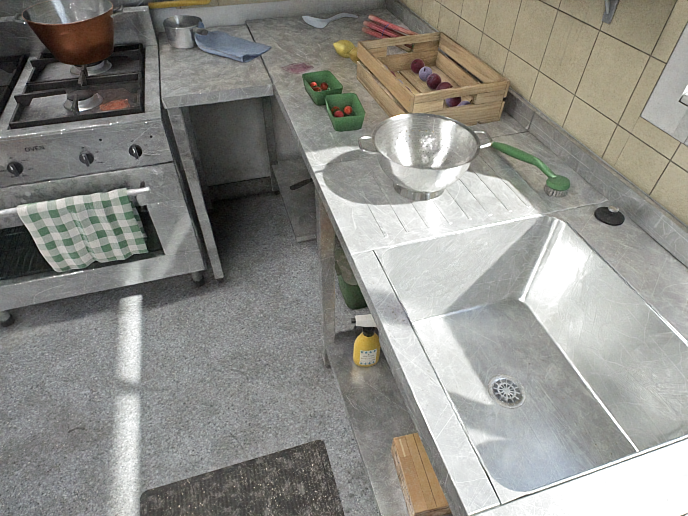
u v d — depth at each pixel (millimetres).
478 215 1012
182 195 1607
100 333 1859
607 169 1041
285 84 1479
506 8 1284
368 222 991
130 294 2008
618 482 612
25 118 1391
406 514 1240
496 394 995
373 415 1441
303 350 1810
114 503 1408
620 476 618
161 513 1383
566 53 1107
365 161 1162
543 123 1210
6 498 1415
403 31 1683
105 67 1654
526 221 1009
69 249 1535
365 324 1411
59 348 1806
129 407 1632
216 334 1861
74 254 1553
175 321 1906
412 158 1118
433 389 708
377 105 1381
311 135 1251
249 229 2324
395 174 972
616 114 1004
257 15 1924
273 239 2272
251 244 2245
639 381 879
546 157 1183
